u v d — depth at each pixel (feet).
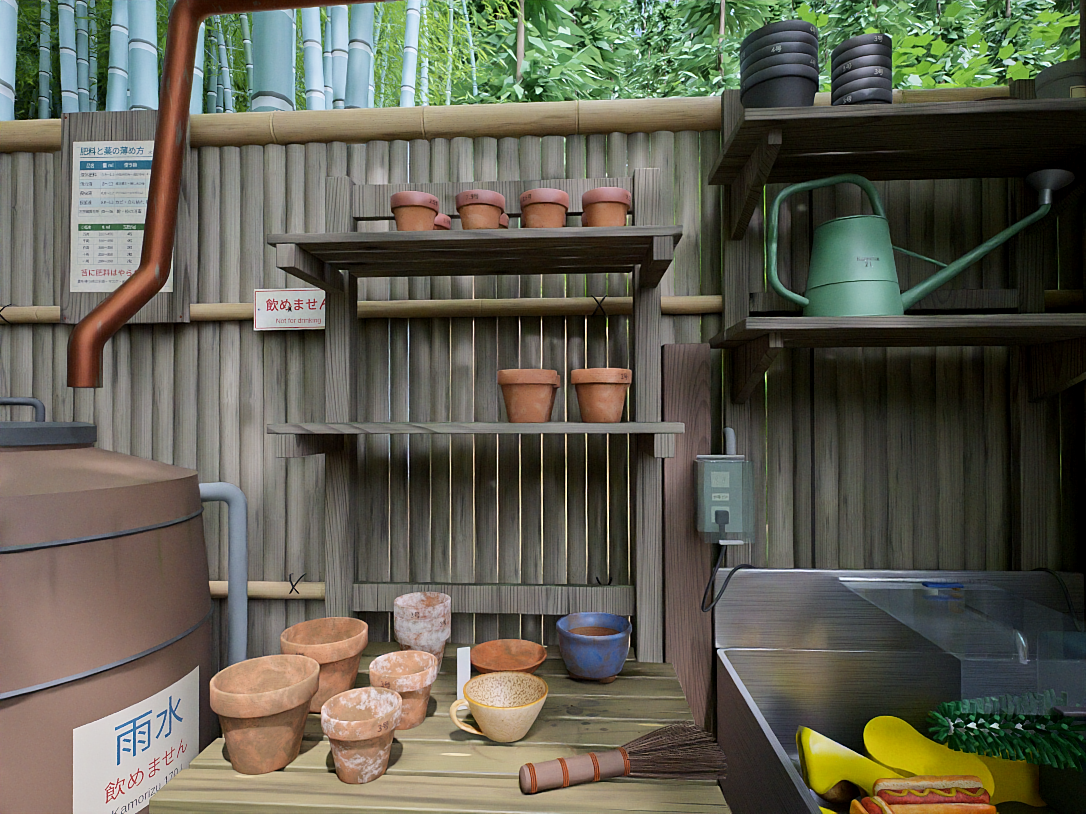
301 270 3.058
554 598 3.573
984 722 2.714
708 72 97.464
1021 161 3.385
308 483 4.030
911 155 3.302
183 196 3.967
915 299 3.209
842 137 3.085
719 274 3.894
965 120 2.911
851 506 3.818
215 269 4.104
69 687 2.402
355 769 2.249
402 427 2.938
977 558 3.770
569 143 3.954
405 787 2.243
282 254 2.983
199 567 3.130
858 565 3.814
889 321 2.853
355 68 8.821
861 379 3.842
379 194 3.661
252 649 4.044
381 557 3.999
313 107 13.531
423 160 4.015
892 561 3.819
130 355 4.143
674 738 2.429
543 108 3.886
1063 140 3.127
